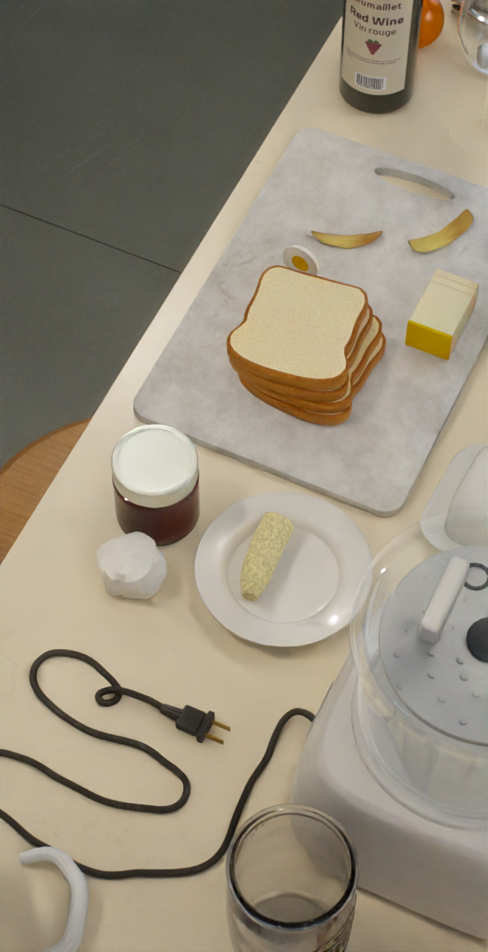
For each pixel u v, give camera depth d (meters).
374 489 1.661
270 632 1.579
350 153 1.867
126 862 1.489
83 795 1.516
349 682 1.407
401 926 1.463
